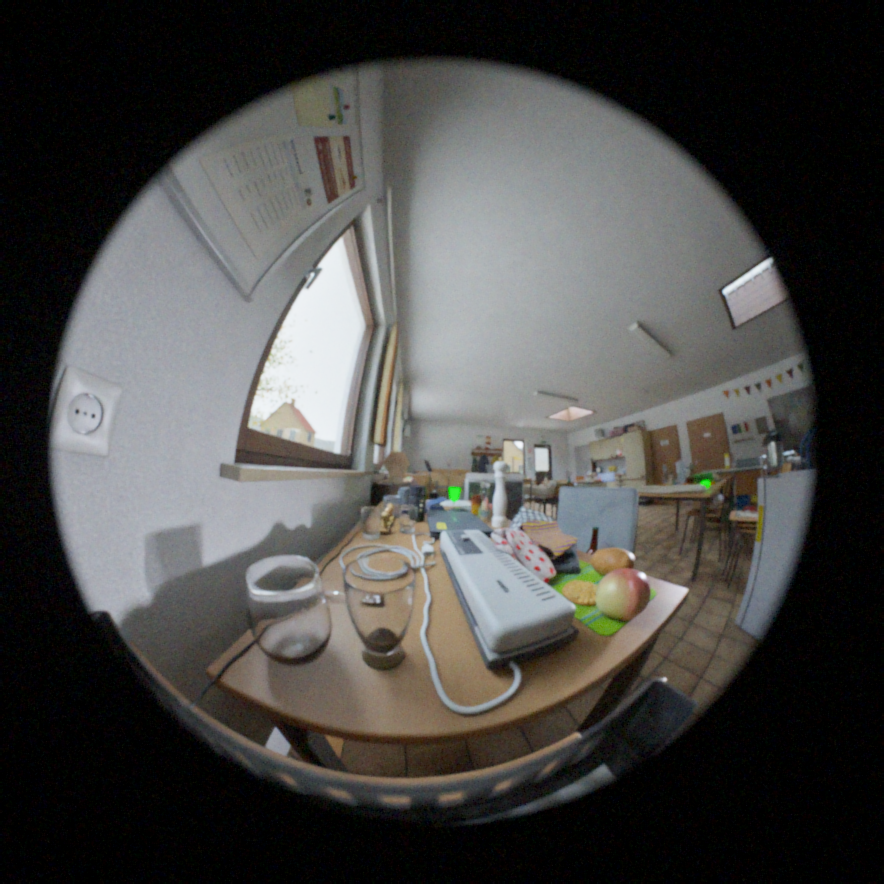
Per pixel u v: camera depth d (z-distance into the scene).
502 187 0.476
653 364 1.603
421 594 0.263
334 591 0.234
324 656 0.105
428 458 5.781
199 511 0.146
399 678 0.097
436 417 5.546
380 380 1.453
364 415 1.289
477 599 0.177
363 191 0.350
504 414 4.885
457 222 0.773
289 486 0.413
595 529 0.521
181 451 0.124
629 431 3.466
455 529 0.582
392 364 1.457
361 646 0.134
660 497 0.873
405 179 0.473
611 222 0.418
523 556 0.303
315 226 0.252
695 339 0.802
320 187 0.179
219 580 0.146
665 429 2.563
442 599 0.250
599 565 0.230
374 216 0.575
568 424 5.274
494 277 1.212
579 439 5.859
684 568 0.520
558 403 3.749
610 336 1.490
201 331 0.125
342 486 0.826
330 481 0.689
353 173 0.237
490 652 0.115
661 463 2.639
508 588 0.189
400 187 0.524
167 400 0.096
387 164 0.364
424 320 1.833
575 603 0.182
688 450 1.927
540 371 2.609
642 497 1.059
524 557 0.301
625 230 0.410
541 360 2.322
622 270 0.715
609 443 4.233
